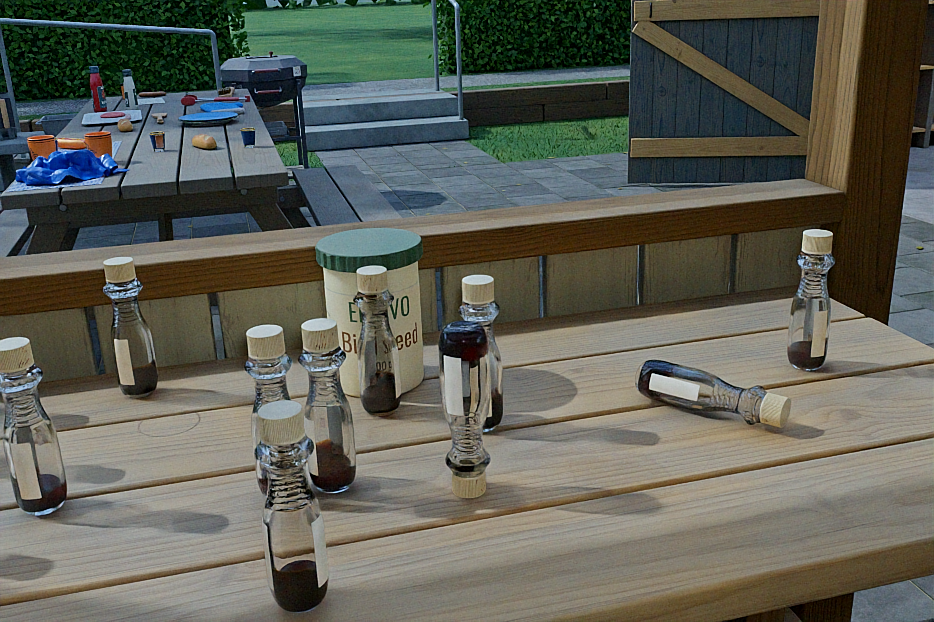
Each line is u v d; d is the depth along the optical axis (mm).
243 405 892
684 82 5420
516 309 1122
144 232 5003
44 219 2635
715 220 1116
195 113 3599
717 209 1112
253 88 5245
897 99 1129
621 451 776
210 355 1040
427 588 610
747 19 5264
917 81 1129
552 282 1124
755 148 5477
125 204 2680
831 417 821
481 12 9393
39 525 699
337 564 638
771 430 802
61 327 988
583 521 678
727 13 5245
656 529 665
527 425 831
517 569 626
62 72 8631
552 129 7777
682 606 601
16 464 690
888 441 778
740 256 1182
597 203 1136
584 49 9779
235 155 2848
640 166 5613
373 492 727
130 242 4822
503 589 606
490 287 775
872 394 861
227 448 804
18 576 639
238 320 1036
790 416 825
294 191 4016
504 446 791
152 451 803
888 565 638
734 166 5548
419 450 789
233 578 627
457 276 1089
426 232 1035
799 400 855
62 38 8542
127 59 8705
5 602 616
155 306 1007
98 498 733
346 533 675
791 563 622
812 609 1366
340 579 622
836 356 946
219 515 704
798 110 5398
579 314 1089
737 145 5484
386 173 6297
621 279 1147
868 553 632
